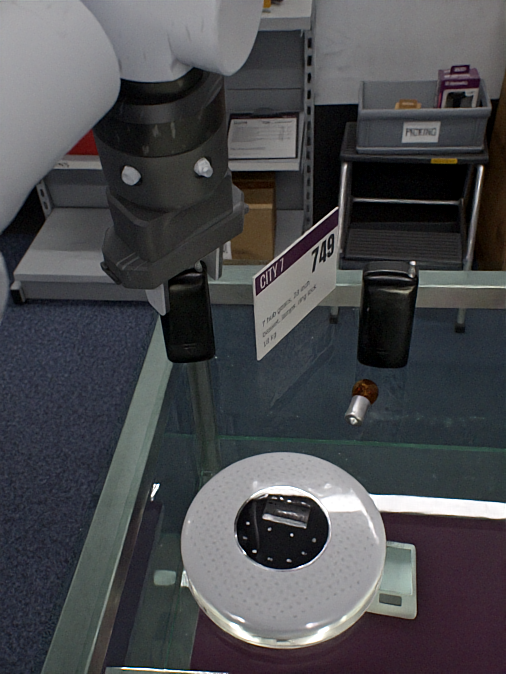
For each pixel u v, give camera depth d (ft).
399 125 6.603
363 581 1.480
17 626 5.007
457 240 6.995
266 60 7.242
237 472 1.707
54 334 7.458
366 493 1.652
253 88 7.437
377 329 1.975
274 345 2.196
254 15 1.290
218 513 1.619
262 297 2.022
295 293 2.186
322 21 7.064
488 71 7.232
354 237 7.136
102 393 6.729
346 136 7.157
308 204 8.136
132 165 1.438
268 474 1.697
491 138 7.630
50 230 8.198
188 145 1.410
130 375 6.904
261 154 6.767
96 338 7.372
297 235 7.870
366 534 1.560
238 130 7.212
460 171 7.933
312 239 2.149
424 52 7.165
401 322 1.944
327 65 7.323
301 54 7.173
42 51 0.981
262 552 1.536
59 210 8.548
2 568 5.357
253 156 6.742
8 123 0.922
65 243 7.968
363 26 7.060
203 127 1.404
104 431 6.349
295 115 7.416
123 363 7.046
